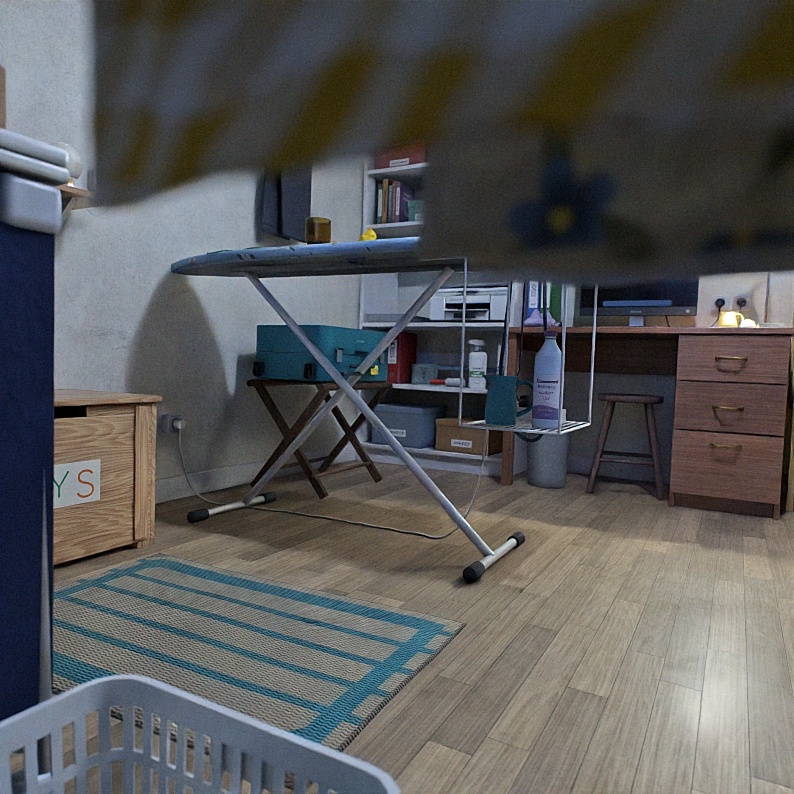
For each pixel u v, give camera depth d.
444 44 0.119
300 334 2.019
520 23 0.110
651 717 1.004
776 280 2.886
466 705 1.020
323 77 0.137
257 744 0.627
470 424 1.644
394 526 2.123
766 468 2.405
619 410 3.236
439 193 0.240
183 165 0.150
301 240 2.844
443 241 0.241
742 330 2.419
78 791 0.683
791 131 0.169
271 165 0.142
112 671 1.081
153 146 0.158
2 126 0.691
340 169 3.273
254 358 2.772
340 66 0.136
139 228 2.211
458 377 3.662
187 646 1.185
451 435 3.265
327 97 0.137
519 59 0.110
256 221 2.735
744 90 0.099
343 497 2.548
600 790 0.826
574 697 1.057
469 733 0.943
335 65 0.136
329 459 3.012
